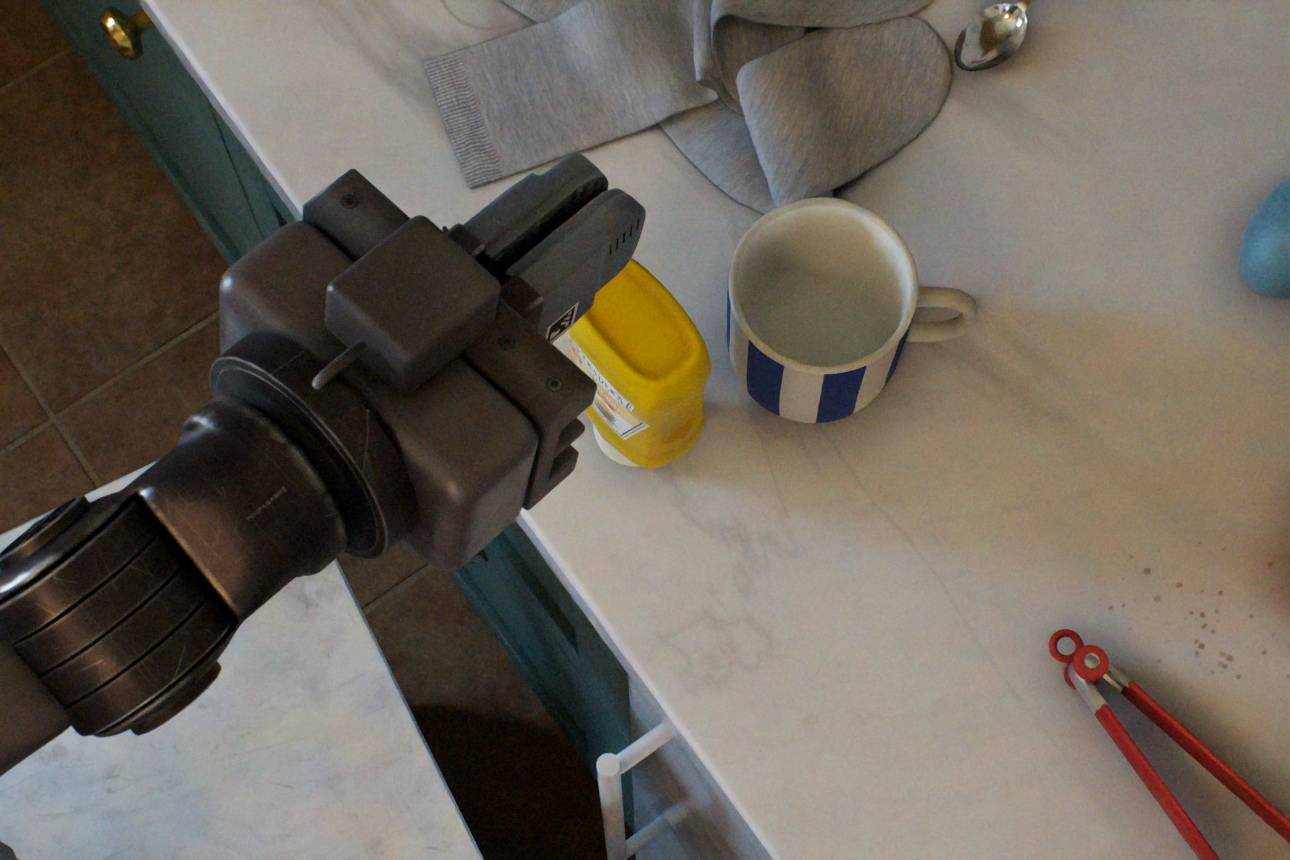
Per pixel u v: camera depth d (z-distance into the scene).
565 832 1.982
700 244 1.180
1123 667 1.111
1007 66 1.212
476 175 1.190
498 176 1.190
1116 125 1.201
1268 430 1.148
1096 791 1.092
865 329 1.156
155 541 0.608
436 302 0.623
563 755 2.003
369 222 0.657
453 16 1.221
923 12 1.222
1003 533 1.132
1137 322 1.167
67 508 0.606
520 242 0.674
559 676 1.744
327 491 0.624
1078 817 1.088
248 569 0.615
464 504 0.627
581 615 1.348
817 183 1.176
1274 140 1.198
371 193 0.662
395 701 1.256
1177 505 1.136
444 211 1.186
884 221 1.085
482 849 1.977
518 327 0.648
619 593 1.123
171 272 2.145
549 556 1.138
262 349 0.631
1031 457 1.144
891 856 1.083
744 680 1.109
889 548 1.130
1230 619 1.118
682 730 1.103
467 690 2.021
